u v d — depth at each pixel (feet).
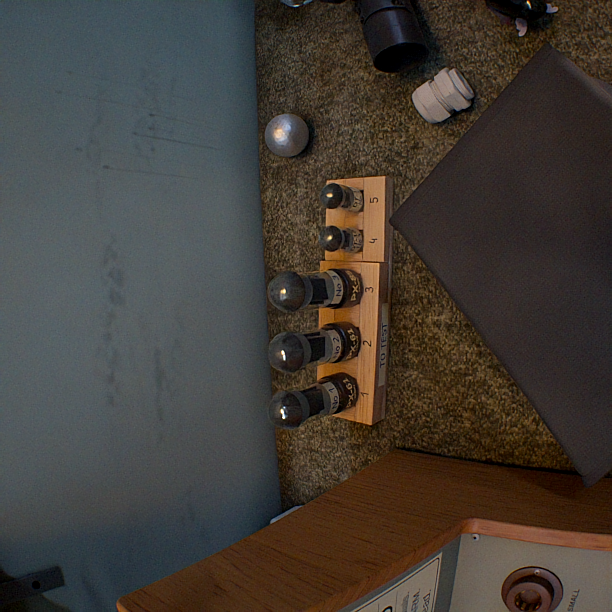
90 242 1.110
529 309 0.831
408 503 0.942
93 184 1.112
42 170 0.993
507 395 1.108
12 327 0.939
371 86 1.289
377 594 0.728
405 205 0.985
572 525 0.738
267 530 0.852
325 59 1.383
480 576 0.869
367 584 0.674
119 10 1.123
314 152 1.439
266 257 1.595
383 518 0.884
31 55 0.928
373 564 0.717
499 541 0.844
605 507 0.773
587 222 0.743
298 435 1.558
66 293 1.056
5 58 0.870
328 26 1.363
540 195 0.798
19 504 0.908
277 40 1.503
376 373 1.276
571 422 0.781
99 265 1.132
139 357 1.224
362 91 1.310
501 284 0.864
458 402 1.196
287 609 0.599
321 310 1.368
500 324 0.871
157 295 1.277
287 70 1.484
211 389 1.422
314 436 1.514
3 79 0.876
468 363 1.174
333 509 0.937
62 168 1.037
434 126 1.180
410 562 0.742
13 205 0.936
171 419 1.298
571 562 0.738
